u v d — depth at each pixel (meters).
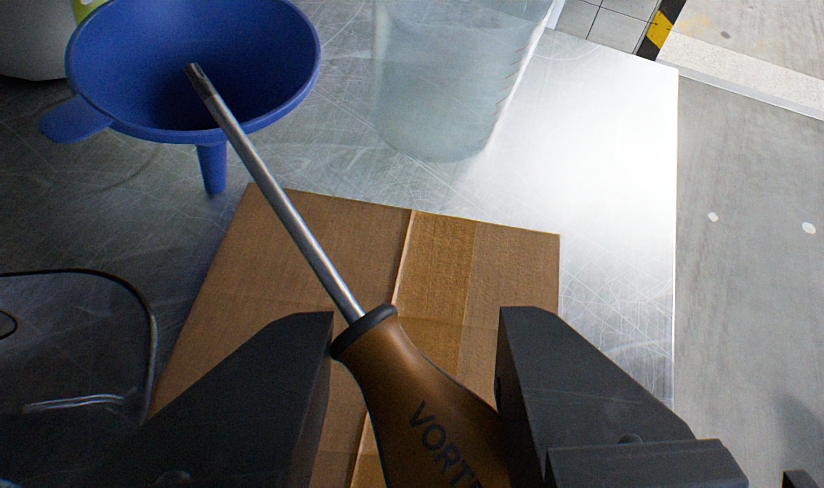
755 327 1.527
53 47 0.423
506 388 0.171
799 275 1.673
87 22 0.338
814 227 1.805
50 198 0.393
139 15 0.367
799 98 2.193
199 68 0.203
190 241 0.400
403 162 0.485
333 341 0.174
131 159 0.425
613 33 2.018
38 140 0.415
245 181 0.438
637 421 0.144
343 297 0.181
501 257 0.451
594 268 0.471
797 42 2.429
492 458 0.161
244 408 0.136
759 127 2.028
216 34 0.393
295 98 0.344
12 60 0.421
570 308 0.444
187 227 0.405
